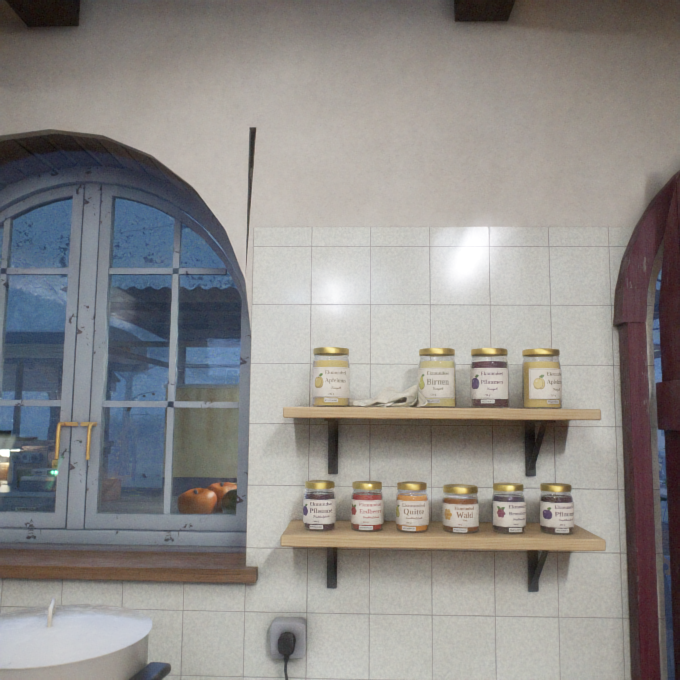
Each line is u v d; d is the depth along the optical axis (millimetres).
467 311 1679
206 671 1600
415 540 1404
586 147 1720
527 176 1716
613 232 1690
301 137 1748
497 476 1630
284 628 1557
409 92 1752
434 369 1498
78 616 1258
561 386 1506
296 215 1724
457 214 1711
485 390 1488
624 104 1730
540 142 1725
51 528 1948
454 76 1753
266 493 1643
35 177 2043
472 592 1601
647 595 1530
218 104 1766
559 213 1702
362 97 1755
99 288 2017
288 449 1654
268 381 1675
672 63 1738
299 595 1613
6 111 1783
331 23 1782
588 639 1580
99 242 2033
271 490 1644
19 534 1920
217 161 1748
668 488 1543
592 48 1750
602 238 1689
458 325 1676
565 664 1575
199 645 1607
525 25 1763
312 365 1540
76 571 1604
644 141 1717
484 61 1756
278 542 1629
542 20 1763
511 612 1593
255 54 1778
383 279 1695
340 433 1654
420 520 1455
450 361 1513
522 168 1719
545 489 1468
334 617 1605
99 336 2000
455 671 1581
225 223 1728
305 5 1790
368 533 1443
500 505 1458
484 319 1675
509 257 1691
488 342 1668
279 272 1706
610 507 1613
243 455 1945
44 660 1082
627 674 1568
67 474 1956
